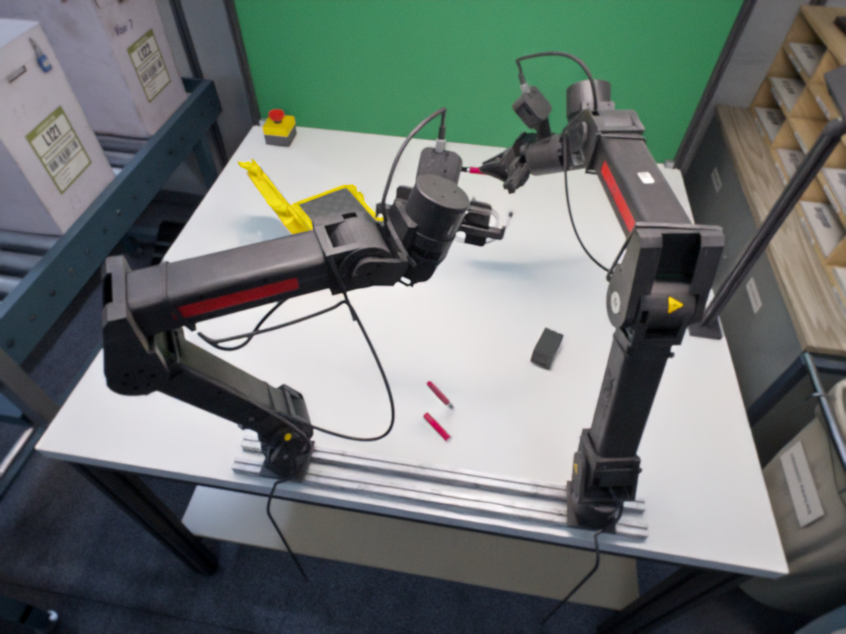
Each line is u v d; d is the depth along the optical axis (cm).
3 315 113.3
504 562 131.4
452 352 100.4
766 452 145.2
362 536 134.8
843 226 133.2
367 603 146.0
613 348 63.0
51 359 196.5
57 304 127.5
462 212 54.8
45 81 122.7
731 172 158.7
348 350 100.3
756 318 133.5
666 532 79.5
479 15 121.0
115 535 156.5
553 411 92.6
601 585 128.4
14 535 156.0
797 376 106.8
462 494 80.7
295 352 99.8
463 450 87.6
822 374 117.6
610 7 115.6
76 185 136.1
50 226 132.6
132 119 159.2
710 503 82.5
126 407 91.7
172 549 130.5
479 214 66.2
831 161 131.6
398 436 89.0
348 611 144.6
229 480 83.8
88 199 140.9
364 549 132.8
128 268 52.4
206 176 190.9
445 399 85.9
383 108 142.1
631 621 117.5
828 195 127.6
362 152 142.9
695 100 127.7
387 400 93.4
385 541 134.2
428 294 109.9
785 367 118.7
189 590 147.3
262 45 134.3
